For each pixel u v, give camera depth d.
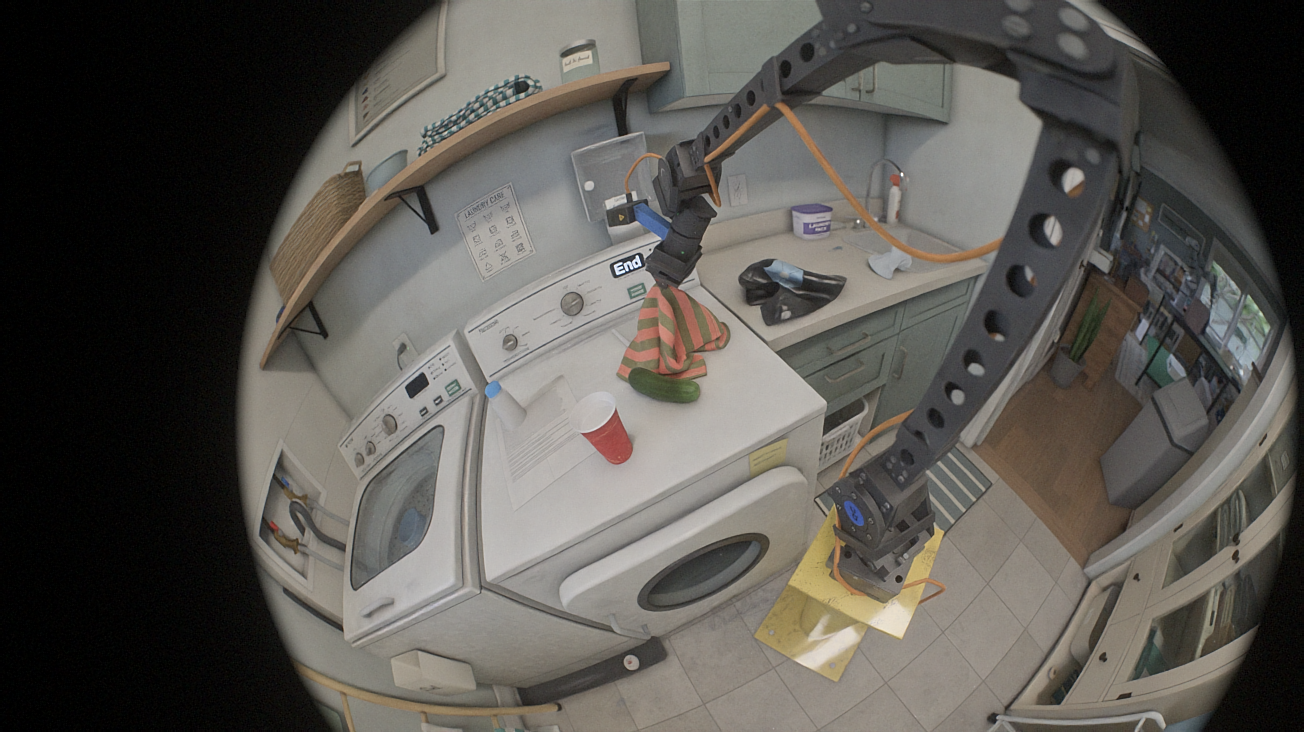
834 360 0.904
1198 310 0.810
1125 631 0.430
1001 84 0.479
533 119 0.433
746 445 0.522
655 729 0.814
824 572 0.413
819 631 0.781
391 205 0.289
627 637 0.887
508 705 0.724
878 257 0.909
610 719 0.821
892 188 1.133
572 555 0.458
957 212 1.008
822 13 0.072
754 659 1.013
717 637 1.073
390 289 0.457
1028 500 1.304
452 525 0.395
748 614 1.130
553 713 0.791
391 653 0.266
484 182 0.501
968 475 1.438
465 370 0.631
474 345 0.624
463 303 0.679
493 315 0.627
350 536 0.324
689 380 0.572
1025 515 1.257
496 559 0.391
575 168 0.578
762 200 1.048
